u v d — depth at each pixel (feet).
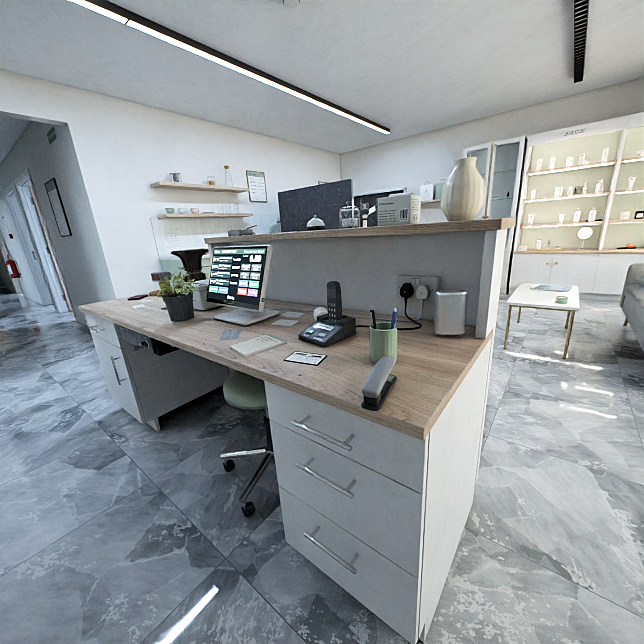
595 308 11.435
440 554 2.672
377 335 2.447
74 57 7.460
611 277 11.842
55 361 9.819
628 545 3.311
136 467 4.954
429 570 2.399
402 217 3.274
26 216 15.475
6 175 15.962
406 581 2.256
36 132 10.898
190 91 9.585
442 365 2.444
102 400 7.158
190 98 10.064
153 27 6.439
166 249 11.520
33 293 20.955
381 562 2.377
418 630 2.425
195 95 9.876
